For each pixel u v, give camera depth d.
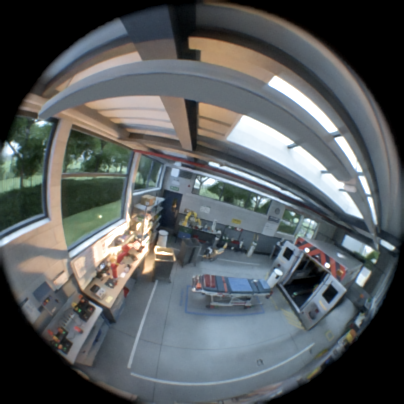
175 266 3.590
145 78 0.150
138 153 2.228
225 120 0.852
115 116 1.017
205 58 0.257
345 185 0.266
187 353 1.084
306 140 0.203
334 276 1.541
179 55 0.228
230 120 0.796
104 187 6.114
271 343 1.226
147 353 0.879
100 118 0.898
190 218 5.374
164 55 0.156
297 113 0.167
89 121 0.734
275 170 1.714
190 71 0.148
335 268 1.622
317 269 3.557
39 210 1.753
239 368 0.736
